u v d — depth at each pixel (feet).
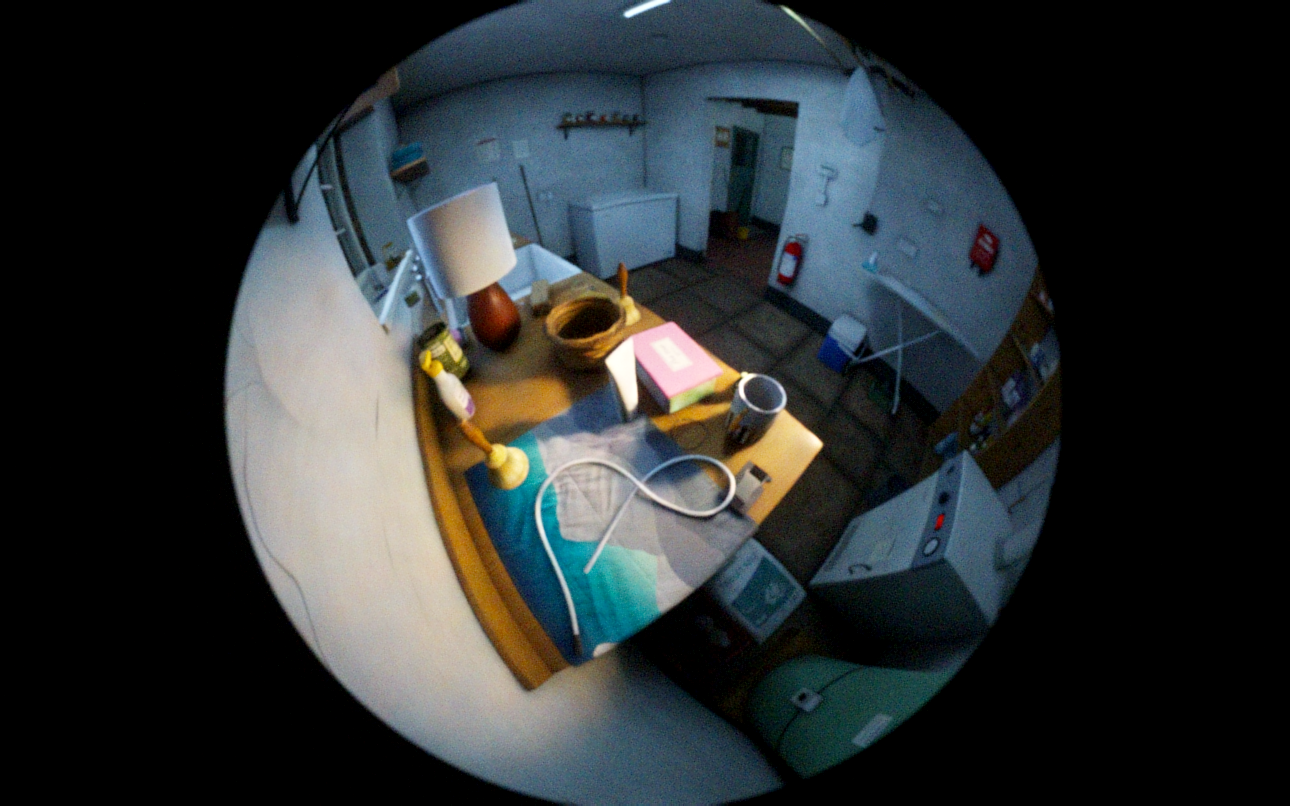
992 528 0.758
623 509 1.266
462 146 3.997
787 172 10.067
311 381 0.443
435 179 4.228
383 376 1.125
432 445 1.350
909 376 4.840
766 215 13.112
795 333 6.830
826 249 5.279
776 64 2.107
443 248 1.152
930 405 4.477
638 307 2.369
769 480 1.325
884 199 3.137
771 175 10.942
